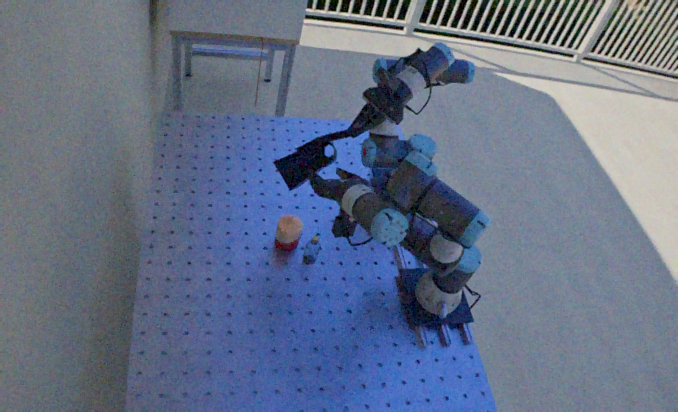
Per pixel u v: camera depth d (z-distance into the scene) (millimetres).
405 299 1308
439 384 1155
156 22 2388
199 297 1186
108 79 1350
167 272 1214
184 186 1420
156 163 1458
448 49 1045
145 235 1275
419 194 780
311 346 1160
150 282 1184
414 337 1233
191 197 1397
